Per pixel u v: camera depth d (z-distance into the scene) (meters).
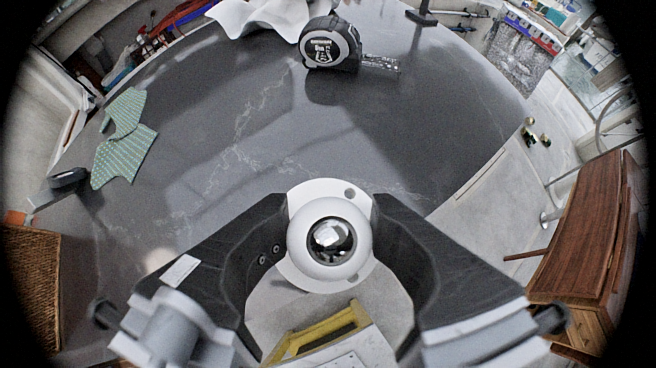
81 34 0.376
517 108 0.240
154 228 0.193
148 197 0.207
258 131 0.228
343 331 0.651
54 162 0.373
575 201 0.469
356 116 0.230
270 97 0.246
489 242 0.914
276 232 0.093
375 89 0.244
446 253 0.063
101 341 0.125
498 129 0.222
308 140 0.221
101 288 0.158
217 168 0.215
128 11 0.597
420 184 0.199
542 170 1.042
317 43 0.209
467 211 0.988
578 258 0.283
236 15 0.282
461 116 0.229
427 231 0.076
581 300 0.213
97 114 0.309
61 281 0.152
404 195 0.196
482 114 0.231
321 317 0.854
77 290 0.151
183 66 0.302
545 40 0.506
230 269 0.064
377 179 0.203
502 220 0.948
